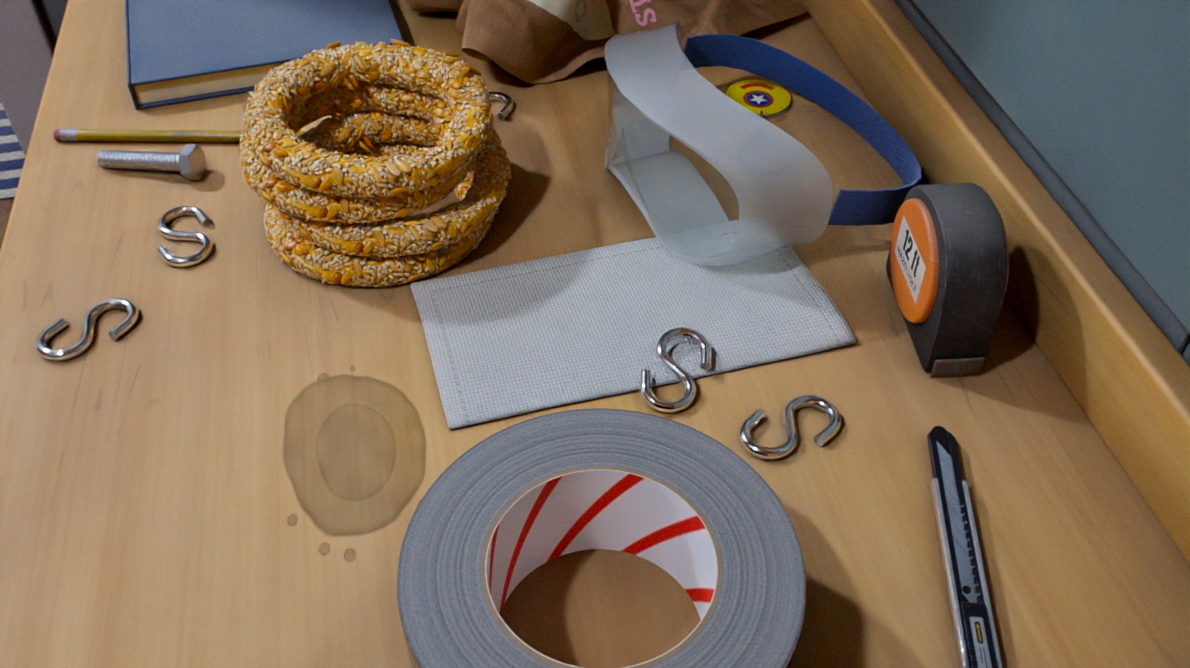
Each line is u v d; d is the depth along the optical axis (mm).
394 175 493
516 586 411
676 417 471
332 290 527
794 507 438
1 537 426
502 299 517
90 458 454
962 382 486
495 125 625
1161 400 420
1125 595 410
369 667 388
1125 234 437
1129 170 429
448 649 338
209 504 437
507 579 400
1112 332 444
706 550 376
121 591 409
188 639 395
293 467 451
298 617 402
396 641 395
